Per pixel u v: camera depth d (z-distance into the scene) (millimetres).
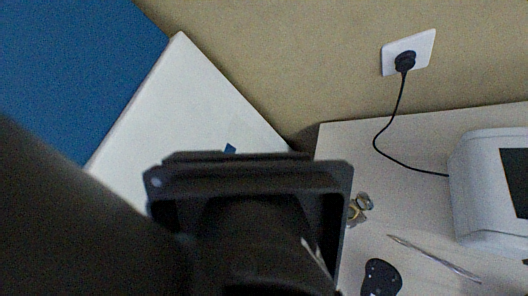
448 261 361
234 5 389
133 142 353
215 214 65
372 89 497
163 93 398
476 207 281
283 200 74
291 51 453
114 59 353
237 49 490
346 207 74
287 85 566
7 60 265
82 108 318
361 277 418
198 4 408
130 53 374
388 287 363
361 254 436
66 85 305
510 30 322
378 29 360
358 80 481
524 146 276
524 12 301
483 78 402
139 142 361
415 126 497
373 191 481
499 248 273
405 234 410
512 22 313
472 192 291
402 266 391
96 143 333
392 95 499
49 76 291
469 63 380
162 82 396
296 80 537
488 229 262
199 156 102
